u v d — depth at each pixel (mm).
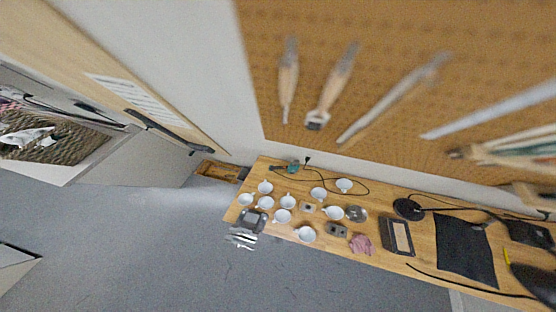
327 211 615
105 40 285
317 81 236
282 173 780
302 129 407
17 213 1435
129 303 1089
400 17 139
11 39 341
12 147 791
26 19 267
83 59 346
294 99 293
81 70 401
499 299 512
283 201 684
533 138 238
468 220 656
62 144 721
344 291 1135
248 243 501
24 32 304
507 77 165
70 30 266
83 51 316
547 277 288
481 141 275
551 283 279
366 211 674
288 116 360
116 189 1579
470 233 624
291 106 318
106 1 210
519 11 118
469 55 154
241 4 161
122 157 942
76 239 1316
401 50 165
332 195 715
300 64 214
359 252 580
